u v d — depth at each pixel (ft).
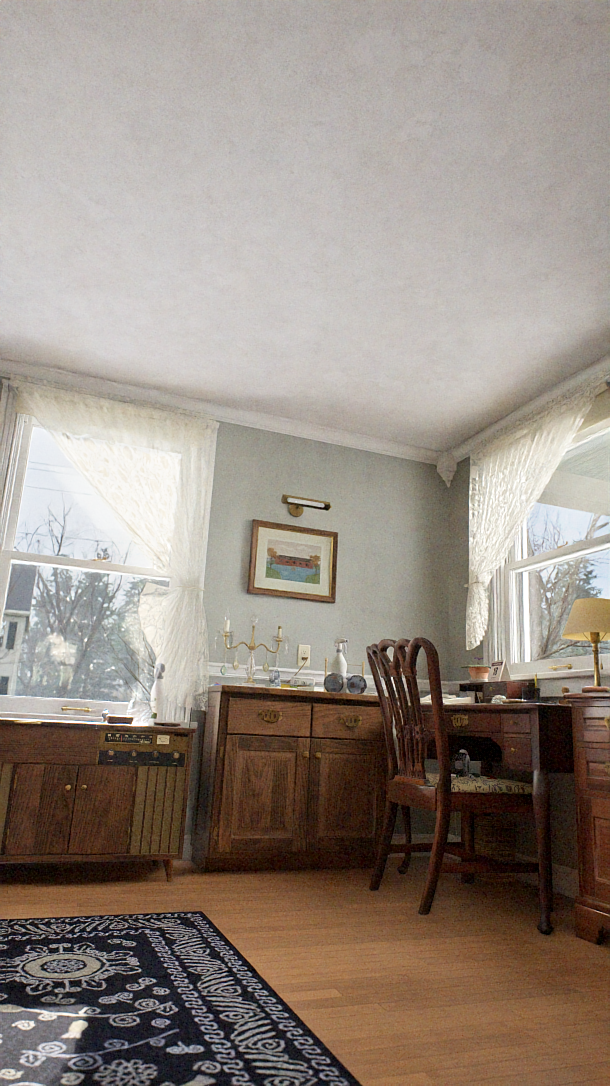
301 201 7.630
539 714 8.444
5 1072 4.190
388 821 9.790
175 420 12.034
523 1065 4.664
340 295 9.250
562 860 10.039
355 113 6.505
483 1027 5.239
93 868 9.991
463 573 13.393
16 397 11.470
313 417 12.935
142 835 9.306
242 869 10.347
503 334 9.949
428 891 8.443
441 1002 5.684
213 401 12.501
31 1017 4.965
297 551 12.728
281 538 12.667
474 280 8.802
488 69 6.008
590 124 6.491
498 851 10.512
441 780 8.827
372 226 7.952
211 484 11.962
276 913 8.111
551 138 6.664
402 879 10.342
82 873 9.639
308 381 11.597
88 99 6.505
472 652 12.767
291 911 8.233
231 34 5.820
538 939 7.614
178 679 11.456
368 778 11.044
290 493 12.977
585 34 5.667
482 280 8.794
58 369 11.634
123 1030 4.835
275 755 10.588
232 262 8.700
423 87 6.207
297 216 7.857
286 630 12.369
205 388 12.029
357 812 10.853
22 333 10.585
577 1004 5.794
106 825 9.166
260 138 6.838
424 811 12.590
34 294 9.582
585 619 9.156
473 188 7.323
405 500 13.871
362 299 9.311
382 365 10.966
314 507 12.610
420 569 13.654
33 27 5.848
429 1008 5.547
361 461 13.691
